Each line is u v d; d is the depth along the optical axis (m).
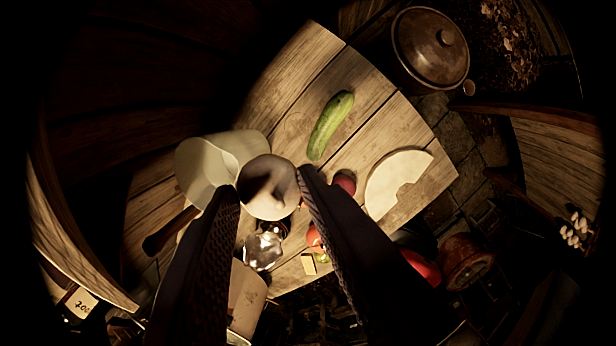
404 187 0.386
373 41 0.659
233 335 0.421
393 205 0.381
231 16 0.180
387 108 0.322
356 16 0.549
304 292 1.949
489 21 0.256
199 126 0.372
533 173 0.410
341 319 1.424
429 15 0.258
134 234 0.303
